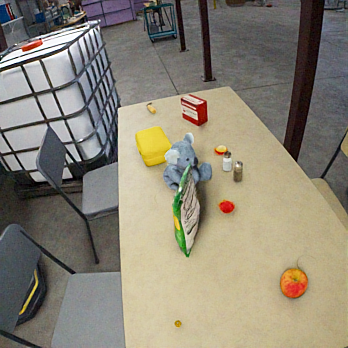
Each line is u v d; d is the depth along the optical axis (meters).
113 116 2.393
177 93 3.337
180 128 1.284
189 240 0.727
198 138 1.195
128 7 9.146
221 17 7.612
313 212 0.780
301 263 0.658
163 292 0.669
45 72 1.408
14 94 1.514
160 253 0.767
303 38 1.186
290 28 5.698
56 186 1.156
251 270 0.675
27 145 1.805
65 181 2.132
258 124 1.213
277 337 0.522
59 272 1.568
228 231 0.788
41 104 1.578
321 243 0.690
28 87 1.489
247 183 0.931
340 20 6.476
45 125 1.692
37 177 2.038
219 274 0.684
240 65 3.864
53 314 1.343
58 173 1.228
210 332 0.566
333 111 2.524
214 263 0.713
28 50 1.758
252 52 4.333
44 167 1.106
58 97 1.553
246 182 0.936
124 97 3.504
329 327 0.505
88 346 0.801
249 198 0.876
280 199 0.848
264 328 0.547
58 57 1.455
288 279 0.573
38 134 1.741
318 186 1.212
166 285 0.684
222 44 4.944
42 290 1.373
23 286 0.784
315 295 0.578
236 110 1.344
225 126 1.239
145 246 0.794
